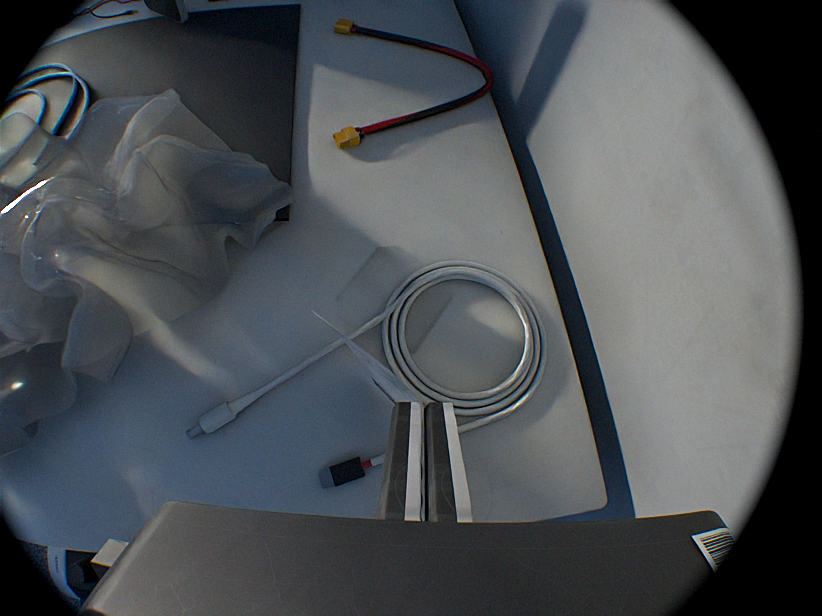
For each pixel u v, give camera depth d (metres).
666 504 0.174
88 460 0.189
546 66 0.259
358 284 0.238
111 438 0.194
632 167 0.189
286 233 0.250
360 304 0.233
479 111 0.306
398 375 0.213
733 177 0.130
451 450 0.090
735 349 0.136
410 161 0.280
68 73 0.297
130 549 0.050
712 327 0.148
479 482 0.197
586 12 0.203
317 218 0.256
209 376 0.211
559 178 0.262
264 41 0.326
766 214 0.116
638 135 0.181
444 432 0.098
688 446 0.162
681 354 0.166
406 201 0.265
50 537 0.170
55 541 0.170
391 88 0.312
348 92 0.307
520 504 0.193
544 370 0.222
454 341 0.227
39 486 0.180
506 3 0.303
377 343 0.224
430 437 0.097
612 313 0.217
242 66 0.310
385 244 0.251
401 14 0.361
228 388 0.209
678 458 0.168
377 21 0.353
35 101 0.292
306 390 0.211
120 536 0.175
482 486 0.196
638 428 0.197
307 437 0.201
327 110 0.297
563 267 0.267
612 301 0.216
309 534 0.053
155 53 0.317
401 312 0.230
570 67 0.231
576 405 0.215
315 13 0.355
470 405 0.209
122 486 0.185
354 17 0.354
